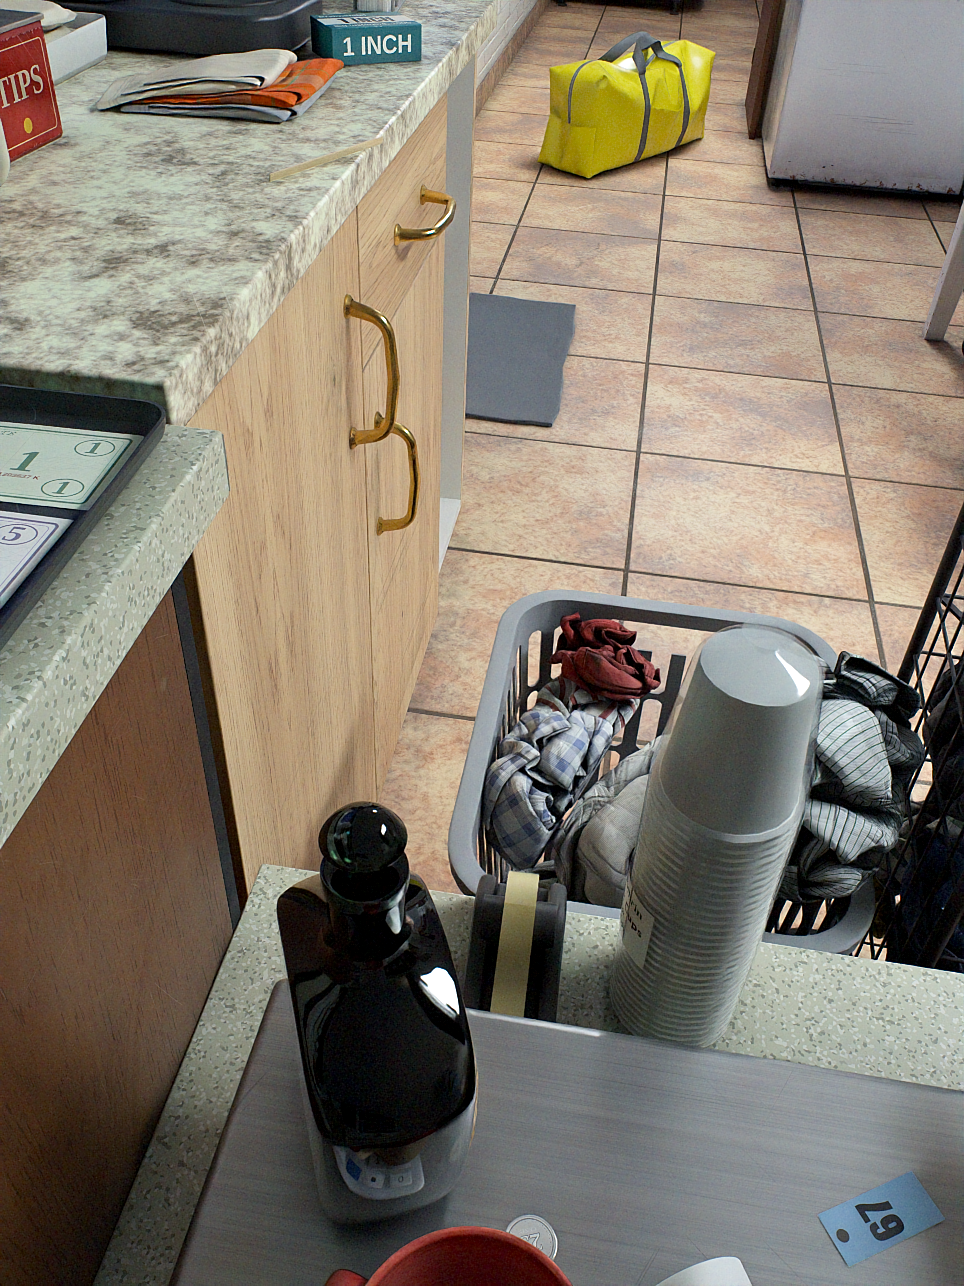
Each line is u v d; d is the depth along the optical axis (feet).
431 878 4.724
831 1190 1.676
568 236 10.971
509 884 2.163
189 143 2.943
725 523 7.005
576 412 8.084
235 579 2.421
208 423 2.137
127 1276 1.802
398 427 3.604
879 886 3.815
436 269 4.330
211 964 2.205
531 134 13.774
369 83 3.533
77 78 3.422
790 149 12.171
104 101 3.135
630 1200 1.652
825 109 11.863
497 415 7.920
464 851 2.770
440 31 4.208
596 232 11.098
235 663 2.500
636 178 12.554
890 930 3.188
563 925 2.186
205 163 2.815
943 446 7.924
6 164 2.344
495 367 8.561
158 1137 1.981
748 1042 2.178
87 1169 1.710
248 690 2.625
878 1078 1.827
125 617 1.484
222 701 2.445
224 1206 1.619
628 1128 1.738
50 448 1.658
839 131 11.979
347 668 3.688
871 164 12.139
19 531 1.485
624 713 3.487
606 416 8.056
